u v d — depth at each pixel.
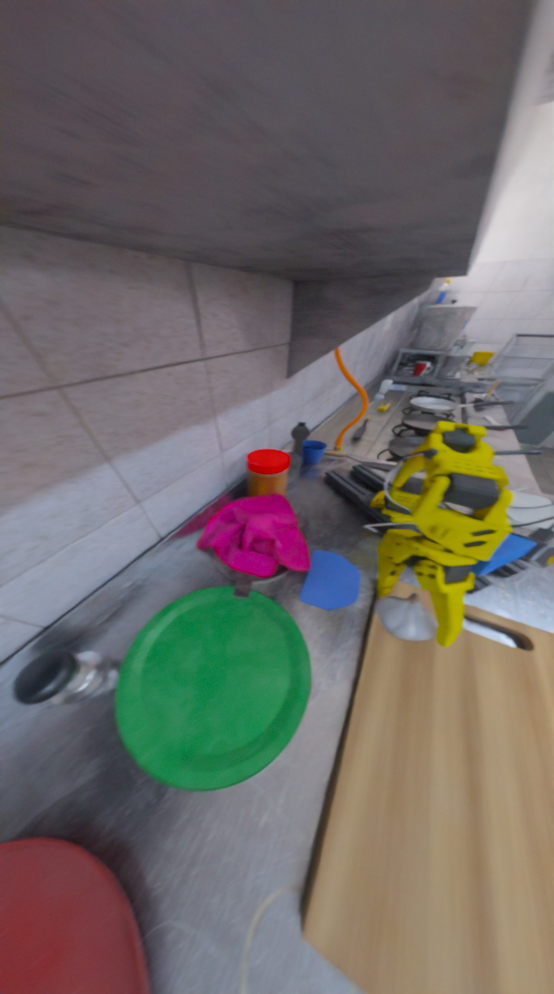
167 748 0.244
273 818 0.214
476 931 0.167
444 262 0.272
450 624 0.194
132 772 0.235
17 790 0.227
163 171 0.094
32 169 0.092
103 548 0.335
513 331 1.971
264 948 0.170
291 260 0.257
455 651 0.304
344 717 0.267
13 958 0.166
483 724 0.250
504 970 0.157
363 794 0.214
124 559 0.379
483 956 0.160
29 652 0.282
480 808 0.208
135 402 0.280
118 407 0.266
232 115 0.068
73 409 0.232
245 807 0.218
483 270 1.819
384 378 1.727
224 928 0.175
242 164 0.090
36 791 0.226
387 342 1.425
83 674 0.276
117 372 0.249
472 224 0.153
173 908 0.181
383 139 0.077
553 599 0.374
